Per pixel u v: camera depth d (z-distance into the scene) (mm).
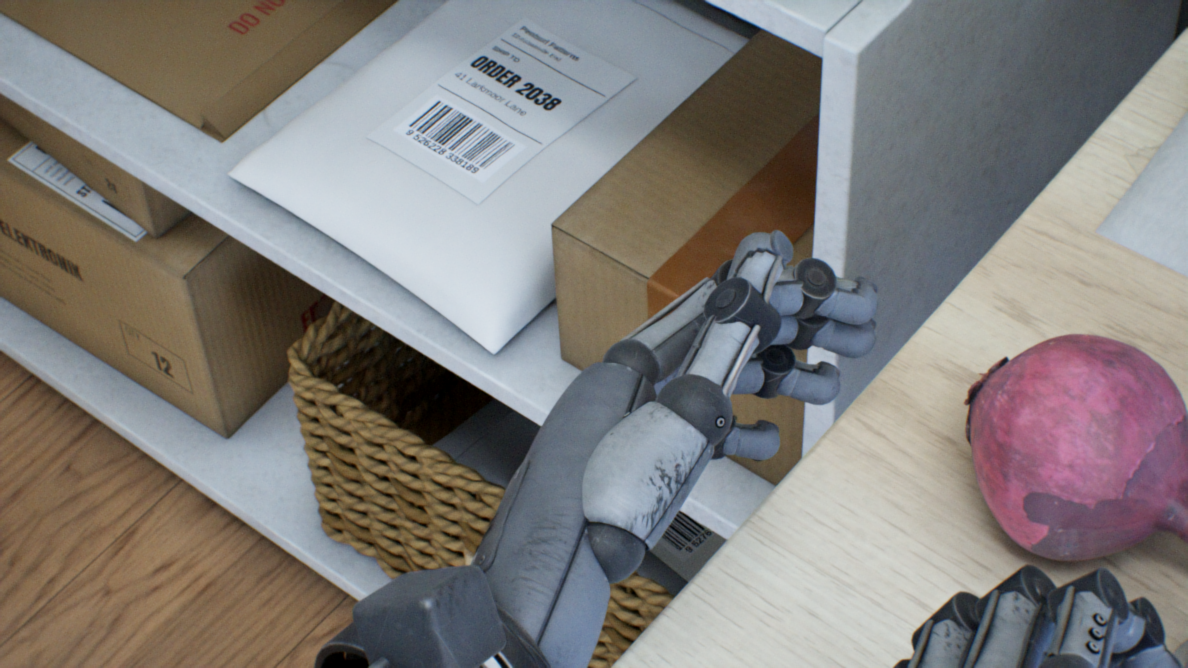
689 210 1275
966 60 1051
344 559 1739
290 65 1533
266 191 1448
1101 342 700
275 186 1442
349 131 1447
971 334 791
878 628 714
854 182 1010
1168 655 519
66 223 1736
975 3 1026
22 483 1899
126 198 1681
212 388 1767
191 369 1768
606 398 648
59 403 1954
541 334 1377
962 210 1145
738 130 1315
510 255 1371
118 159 1504
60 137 1708
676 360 668
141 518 1870
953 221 1142
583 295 1297
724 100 1331
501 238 1377
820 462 757
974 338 789
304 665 1772
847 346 717
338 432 1616
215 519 1867
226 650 1783
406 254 1388
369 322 1671
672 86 1457
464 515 1568
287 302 1799
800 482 752
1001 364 727
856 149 994
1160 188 832
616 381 652
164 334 1758
